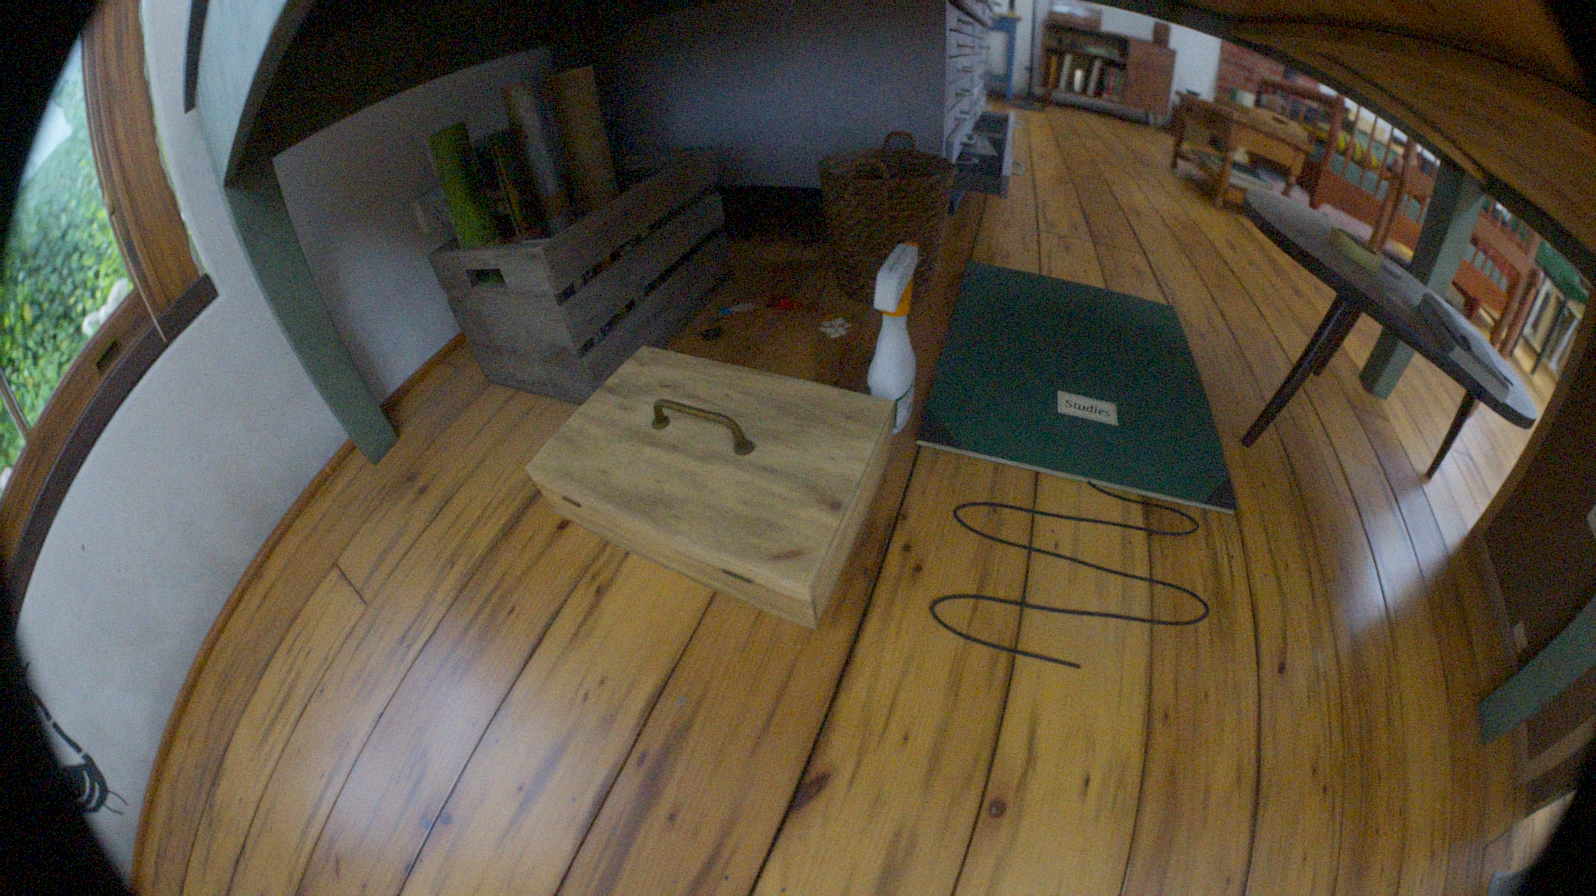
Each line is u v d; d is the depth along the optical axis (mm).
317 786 239
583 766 337
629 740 360
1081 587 447
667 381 582
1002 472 566
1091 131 2405
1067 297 822
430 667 389
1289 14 250
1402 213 882
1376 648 289
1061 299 818
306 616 402
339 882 163
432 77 547
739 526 425
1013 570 471
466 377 790
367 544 507
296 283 411
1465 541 312
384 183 605
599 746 353
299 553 480
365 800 253
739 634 440
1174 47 2545
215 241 296
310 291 440
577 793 318
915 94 785
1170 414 597
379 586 459
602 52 843
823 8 713
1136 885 223
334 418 617
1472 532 307
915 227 729
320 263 524
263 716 269
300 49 276
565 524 540
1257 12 311
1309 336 774
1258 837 210
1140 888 219
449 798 287
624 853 282
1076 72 2907
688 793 327
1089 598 437
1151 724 330
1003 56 3267
